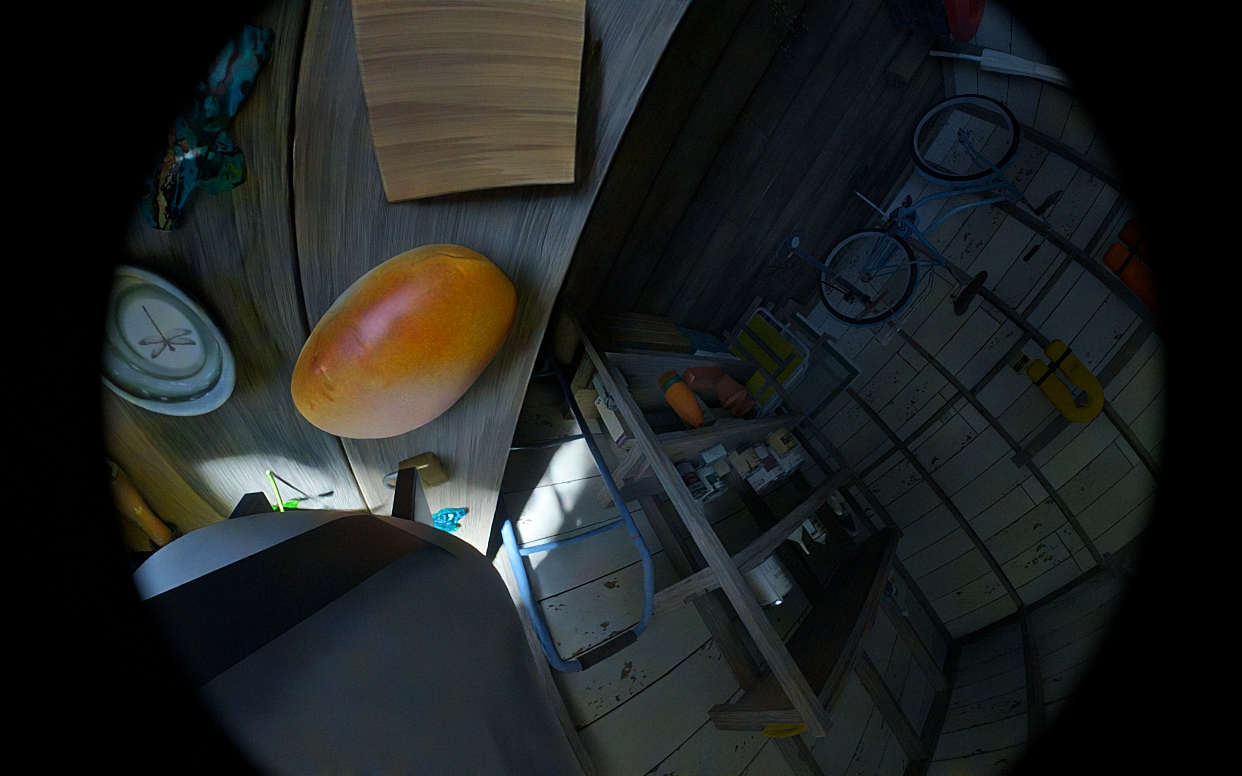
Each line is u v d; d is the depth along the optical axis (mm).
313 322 121
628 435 1057
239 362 105
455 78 73
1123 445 606
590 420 1406
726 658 820
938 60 850
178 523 120
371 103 65
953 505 1383
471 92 79
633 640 592
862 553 1197
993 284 1201
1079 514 779
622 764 501
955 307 1117
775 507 1547
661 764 525
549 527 946
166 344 66
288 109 58
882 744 672
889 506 1755
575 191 149
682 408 1199
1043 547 923
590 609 802
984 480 1270
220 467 128
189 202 50
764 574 682
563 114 100
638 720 603
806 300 2138
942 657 1135
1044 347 971
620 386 924
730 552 1191
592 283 1211
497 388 229
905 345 1688
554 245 168
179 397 79
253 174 64
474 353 141
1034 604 878
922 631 1251
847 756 623
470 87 78
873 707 806
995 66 583
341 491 216
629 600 873
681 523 1200
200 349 81
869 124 1100
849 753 633
